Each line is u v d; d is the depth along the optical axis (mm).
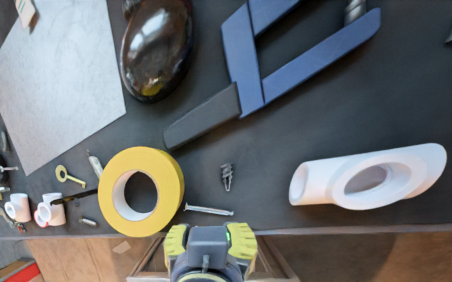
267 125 186
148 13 164
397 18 129
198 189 247
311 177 160
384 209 171
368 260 771
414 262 707
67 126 309
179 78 193
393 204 167
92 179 334
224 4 166
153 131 244
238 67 171
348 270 819
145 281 627
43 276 2542
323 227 201
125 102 247
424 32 126
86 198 362
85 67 252
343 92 154
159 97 210
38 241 2176
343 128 162
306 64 150
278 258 484
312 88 162
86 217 387
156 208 246
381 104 147
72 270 2064
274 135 187
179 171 232
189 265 116
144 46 175
